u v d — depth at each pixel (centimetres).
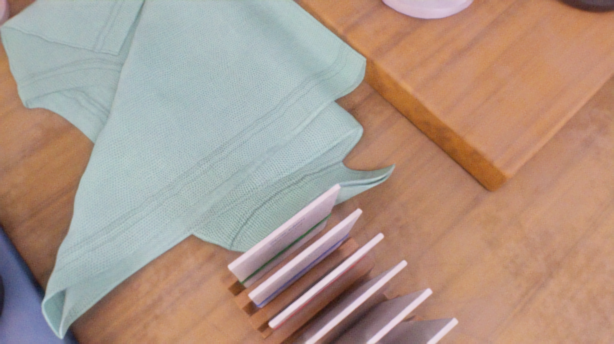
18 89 36.7
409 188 33.8
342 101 36.7
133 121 34.0
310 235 27.1
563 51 34.4
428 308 30.4
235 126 35.0
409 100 33.8
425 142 35.3
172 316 30.2
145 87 35.2
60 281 28.7
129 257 31.2
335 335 29.2
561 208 33.2
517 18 35.6
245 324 30.0
